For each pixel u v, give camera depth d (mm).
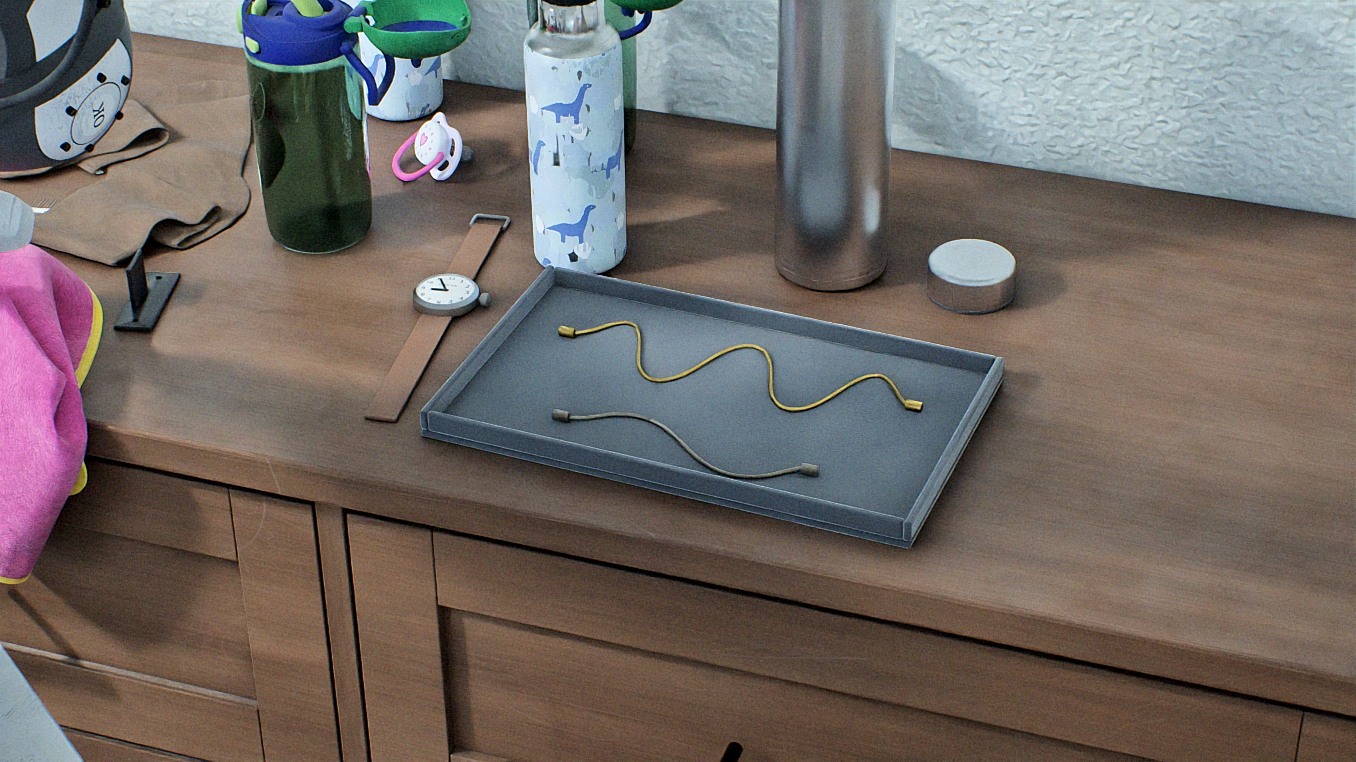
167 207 1710
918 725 1447
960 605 1365
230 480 1498
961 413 1500
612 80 1575
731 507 1432
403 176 1747
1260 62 1667
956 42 1733
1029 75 1728
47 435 1488
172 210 1706
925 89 1760
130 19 1957
